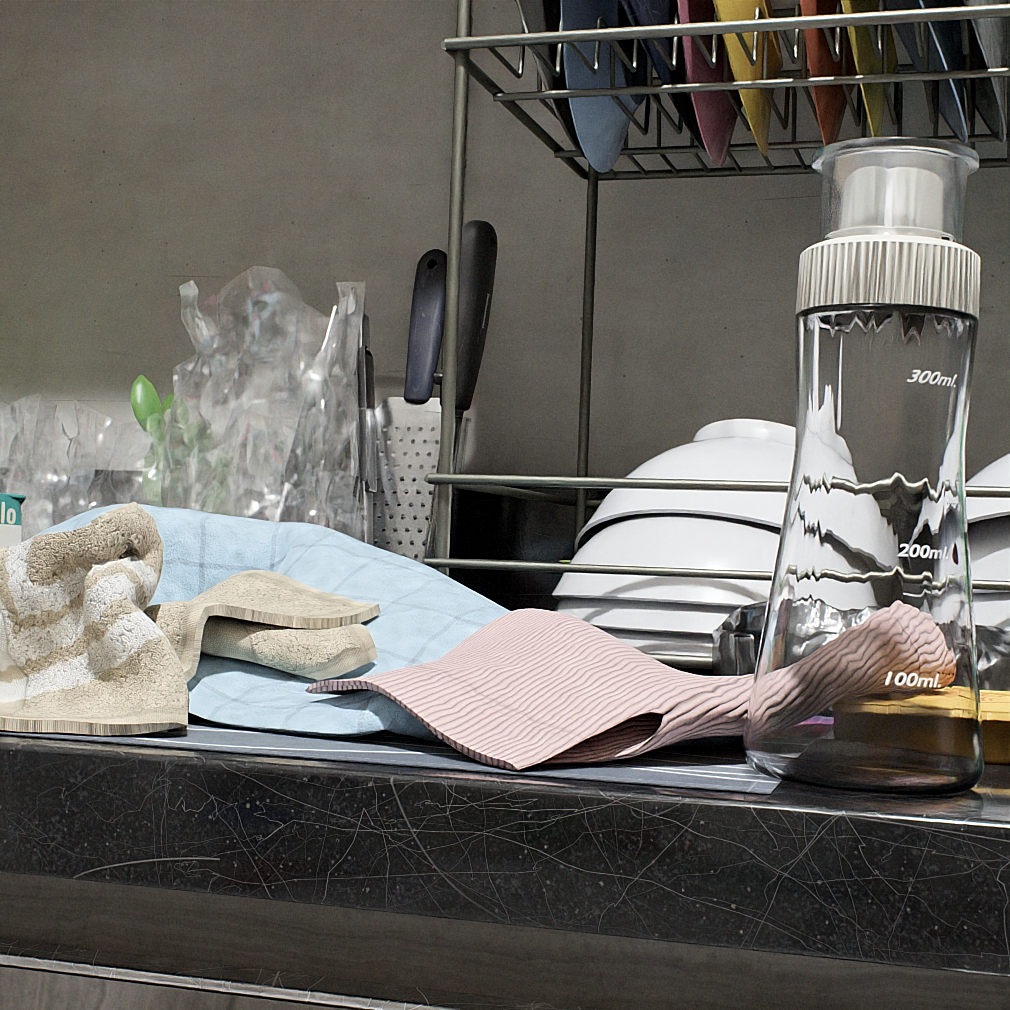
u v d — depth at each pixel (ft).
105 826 1.608
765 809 1.431
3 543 2.674
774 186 3.534
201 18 3.939
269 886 1.557
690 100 2.906
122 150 3.983
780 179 3.531
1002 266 3.394
